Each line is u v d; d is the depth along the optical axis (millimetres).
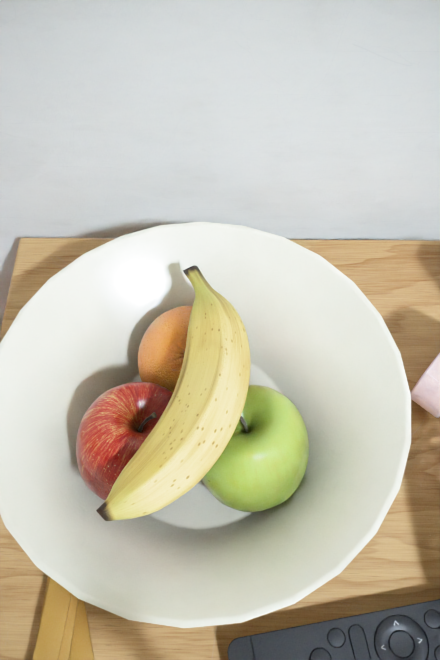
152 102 442
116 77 424
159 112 450
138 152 485
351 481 383
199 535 411
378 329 405
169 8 379
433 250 533
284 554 366
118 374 463
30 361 415
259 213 546
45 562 342
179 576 364
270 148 478
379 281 520
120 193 527
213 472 380
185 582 359
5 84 431
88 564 355
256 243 442
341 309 424
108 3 377
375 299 512
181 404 356
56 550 354
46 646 384
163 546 394
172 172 504
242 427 395
